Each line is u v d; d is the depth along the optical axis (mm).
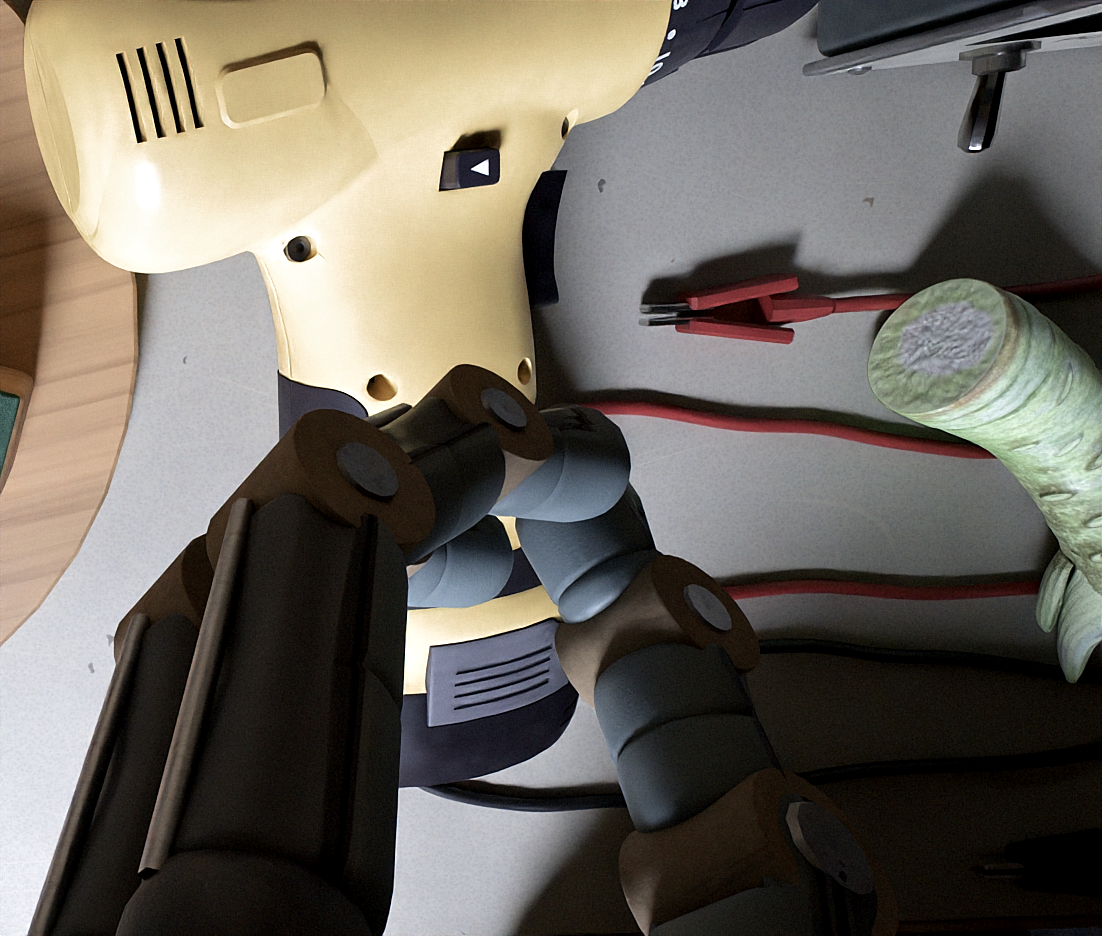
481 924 292
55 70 181
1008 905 290
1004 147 251
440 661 218
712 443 265
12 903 292
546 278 222
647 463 267
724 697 108
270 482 87
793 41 247
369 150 191
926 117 250
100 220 191
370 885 61
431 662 219
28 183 239
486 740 227
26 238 242
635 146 252
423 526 86
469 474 97
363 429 92
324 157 186
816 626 275
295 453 85
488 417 105
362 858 61
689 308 252
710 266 257
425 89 186
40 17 185
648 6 193
